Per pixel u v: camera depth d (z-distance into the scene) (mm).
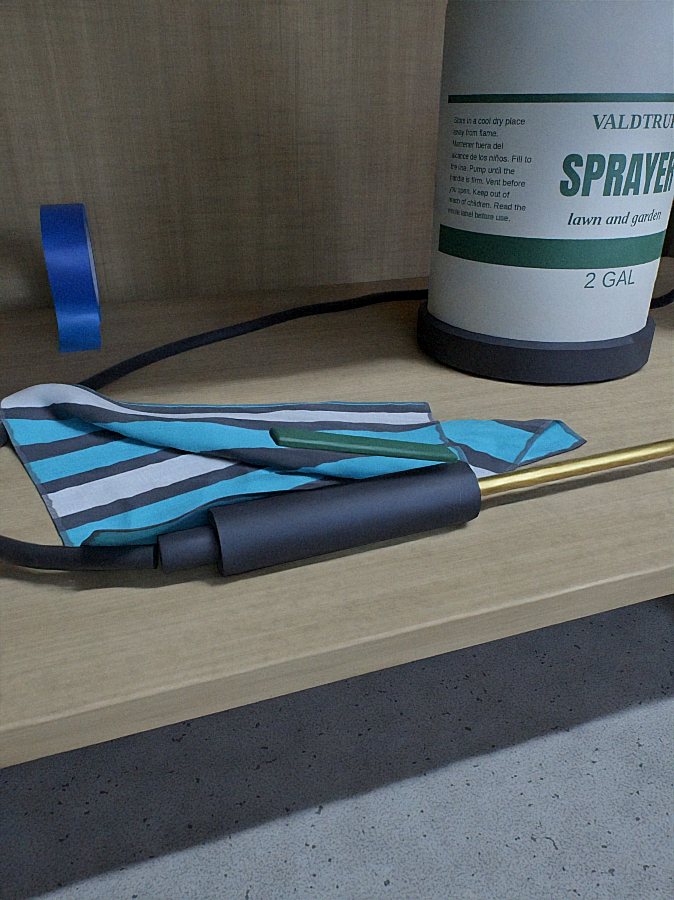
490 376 526
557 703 469
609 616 548
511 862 371
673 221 958
